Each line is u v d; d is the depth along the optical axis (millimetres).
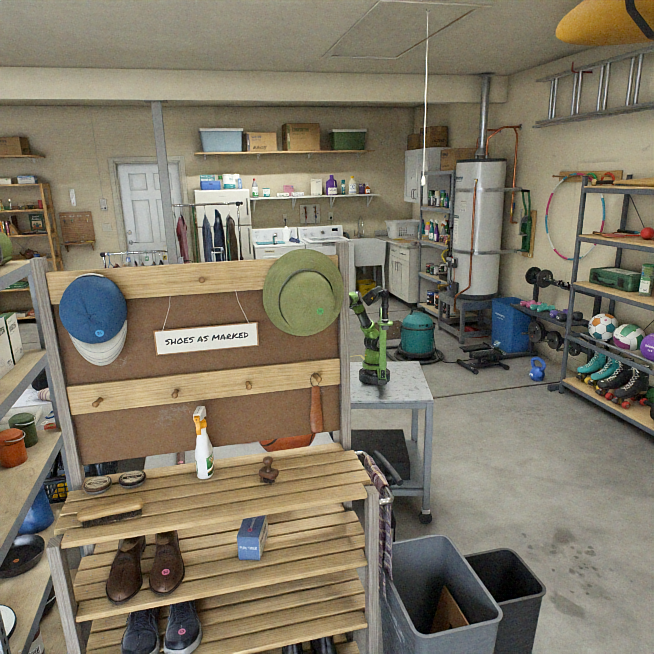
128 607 1441
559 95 4671
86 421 1582
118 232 7212
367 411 4108
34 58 4106
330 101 5079
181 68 4612
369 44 3934
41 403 2595
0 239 1817
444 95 5288
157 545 1582
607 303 4333
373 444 2958
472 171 5294
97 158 6919
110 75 4557
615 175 4105
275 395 1705
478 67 4905
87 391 1540
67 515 1464
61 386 1513
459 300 5661
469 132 6246
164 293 1516
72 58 4138
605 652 2007
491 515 2825
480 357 4822
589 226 4455
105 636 1635
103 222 7148
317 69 4806
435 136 6687
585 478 3141
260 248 7019
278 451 1767
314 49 4049
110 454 1628
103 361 1493
